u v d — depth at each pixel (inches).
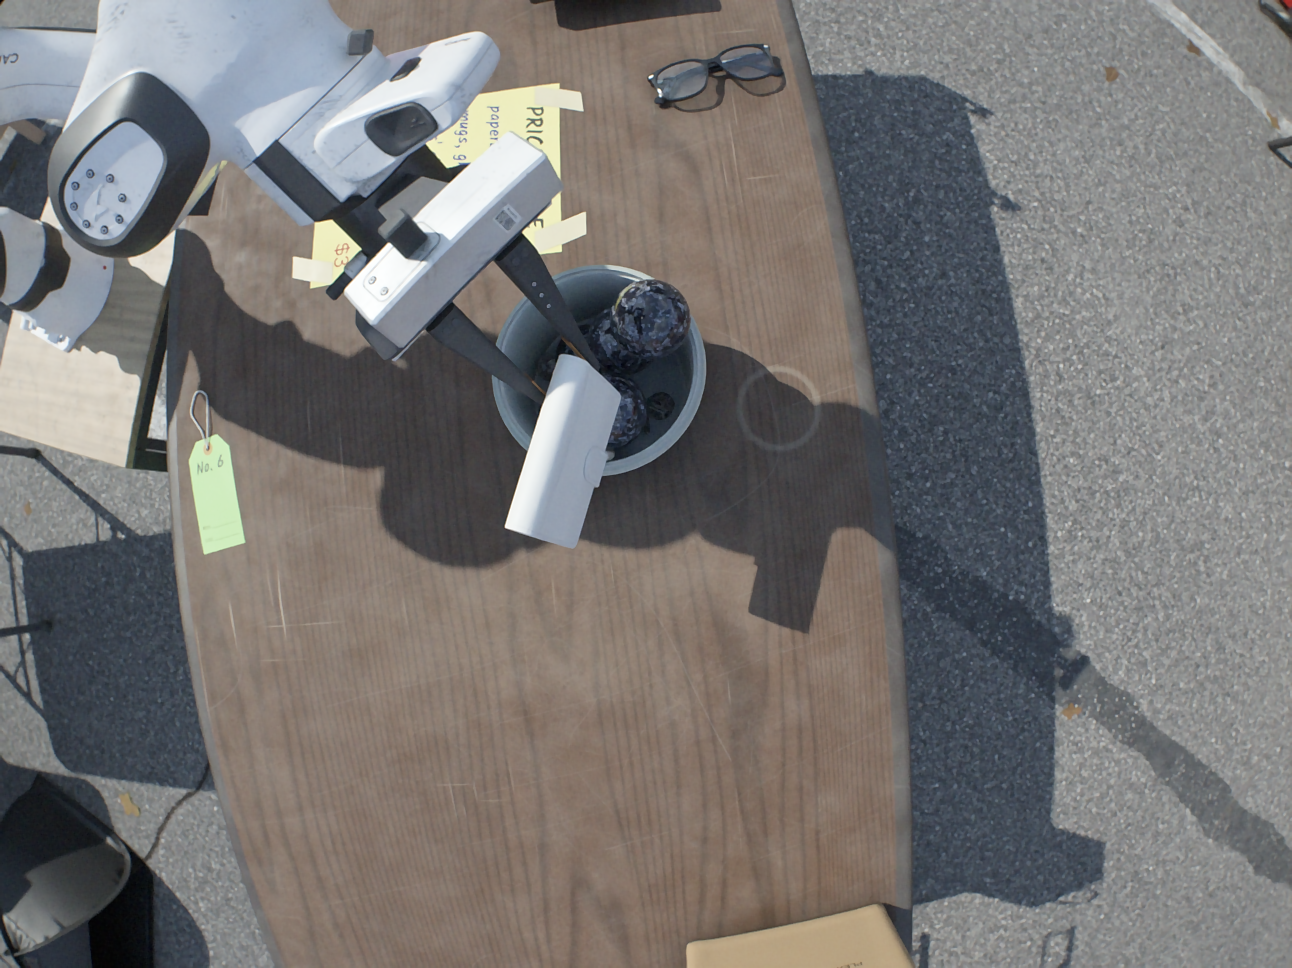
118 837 55.12
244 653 26.68
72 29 10.21
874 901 26.07
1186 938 53.61
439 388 26.93
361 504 26.82
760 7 27.38
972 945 54.19
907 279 56.22
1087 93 56.73
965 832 54.64
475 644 26.61
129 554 56.22
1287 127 56.55
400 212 9.34
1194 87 56.74
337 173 11.15
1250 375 55.63
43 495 56.57
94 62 8.23
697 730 26.42
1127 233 56.20
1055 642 55.11
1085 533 55.38
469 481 26.81
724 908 26.15
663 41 27.35
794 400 26.77
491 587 26.67
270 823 26.42
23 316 26.52
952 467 55.69
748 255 26.97
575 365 17.12
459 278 10.59
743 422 26.77
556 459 17.07
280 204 11.84
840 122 56.75
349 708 26.57
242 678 26.65
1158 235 56.18
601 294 24.51
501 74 27.38
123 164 9.24
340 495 26.85
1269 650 54.67
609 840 26.30
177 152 9.57
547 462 16.92
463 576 26.69
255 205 27.33
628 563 26.65
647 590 26.61
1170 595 55.07
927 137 56.65
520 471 26.80
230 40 8.72
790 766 26.33
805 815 26.25
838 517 26.62
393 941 26.20
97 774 55.53
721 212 27.04
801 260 26.95
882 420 55.87
